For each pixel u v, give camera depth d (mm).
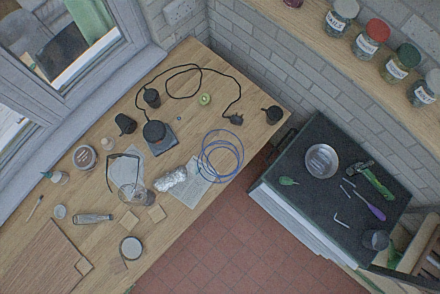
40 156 941
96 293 851
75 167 995
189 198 969
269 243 1738
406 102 571
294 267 1688
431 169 816
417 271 841
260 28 990
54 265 858
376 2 549
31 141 891
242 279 1664
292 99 1238
